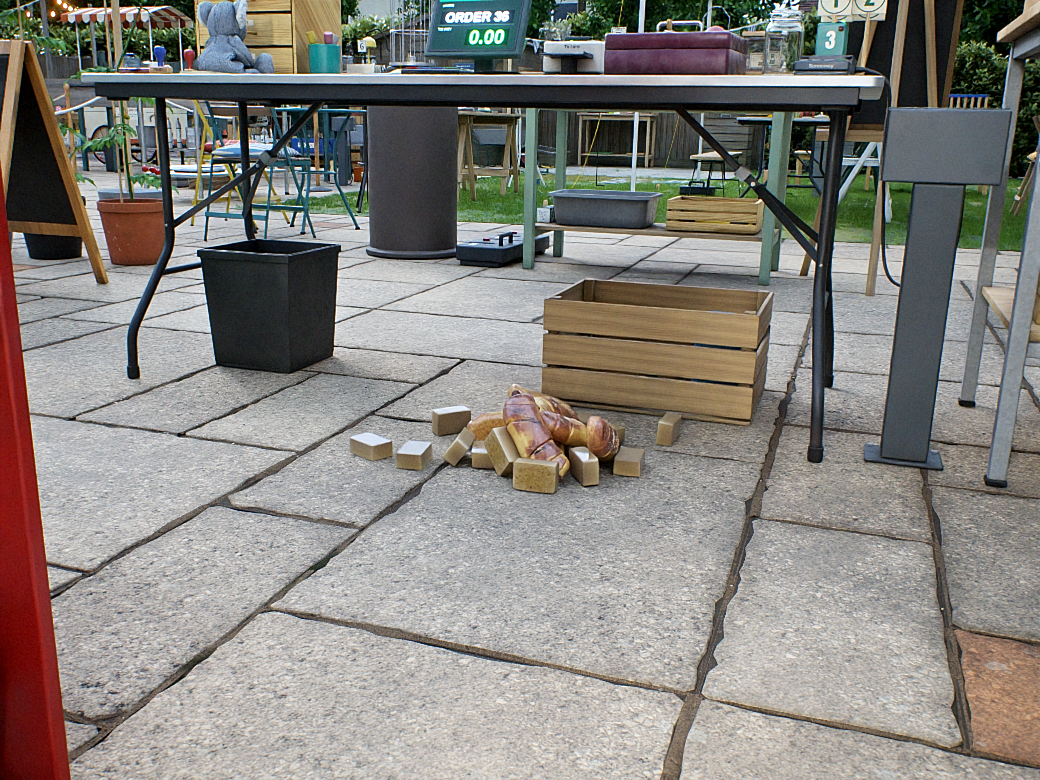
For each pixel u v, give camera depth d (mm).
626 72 1944
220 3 2433
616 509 1738
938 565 1549
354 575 1465
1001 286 2358
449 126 4799
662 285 2573
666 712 1137
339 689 1170
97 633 1287
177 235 5666
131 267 4428
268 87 2175
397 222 4824
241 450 2008
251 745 1062
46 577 880
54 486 1793
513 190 9889
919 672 1232
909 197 10002
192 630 1299
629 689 1182
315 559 1517
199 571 1469
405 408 2326
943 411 2392
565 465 1838
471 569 1493
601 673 1217
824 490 1850
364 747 1063
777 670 1230
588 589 1436
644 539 1614
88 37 27255
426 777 1016
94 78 2311
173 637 1281
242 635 1287
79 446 2013
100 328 3138
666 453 2042
